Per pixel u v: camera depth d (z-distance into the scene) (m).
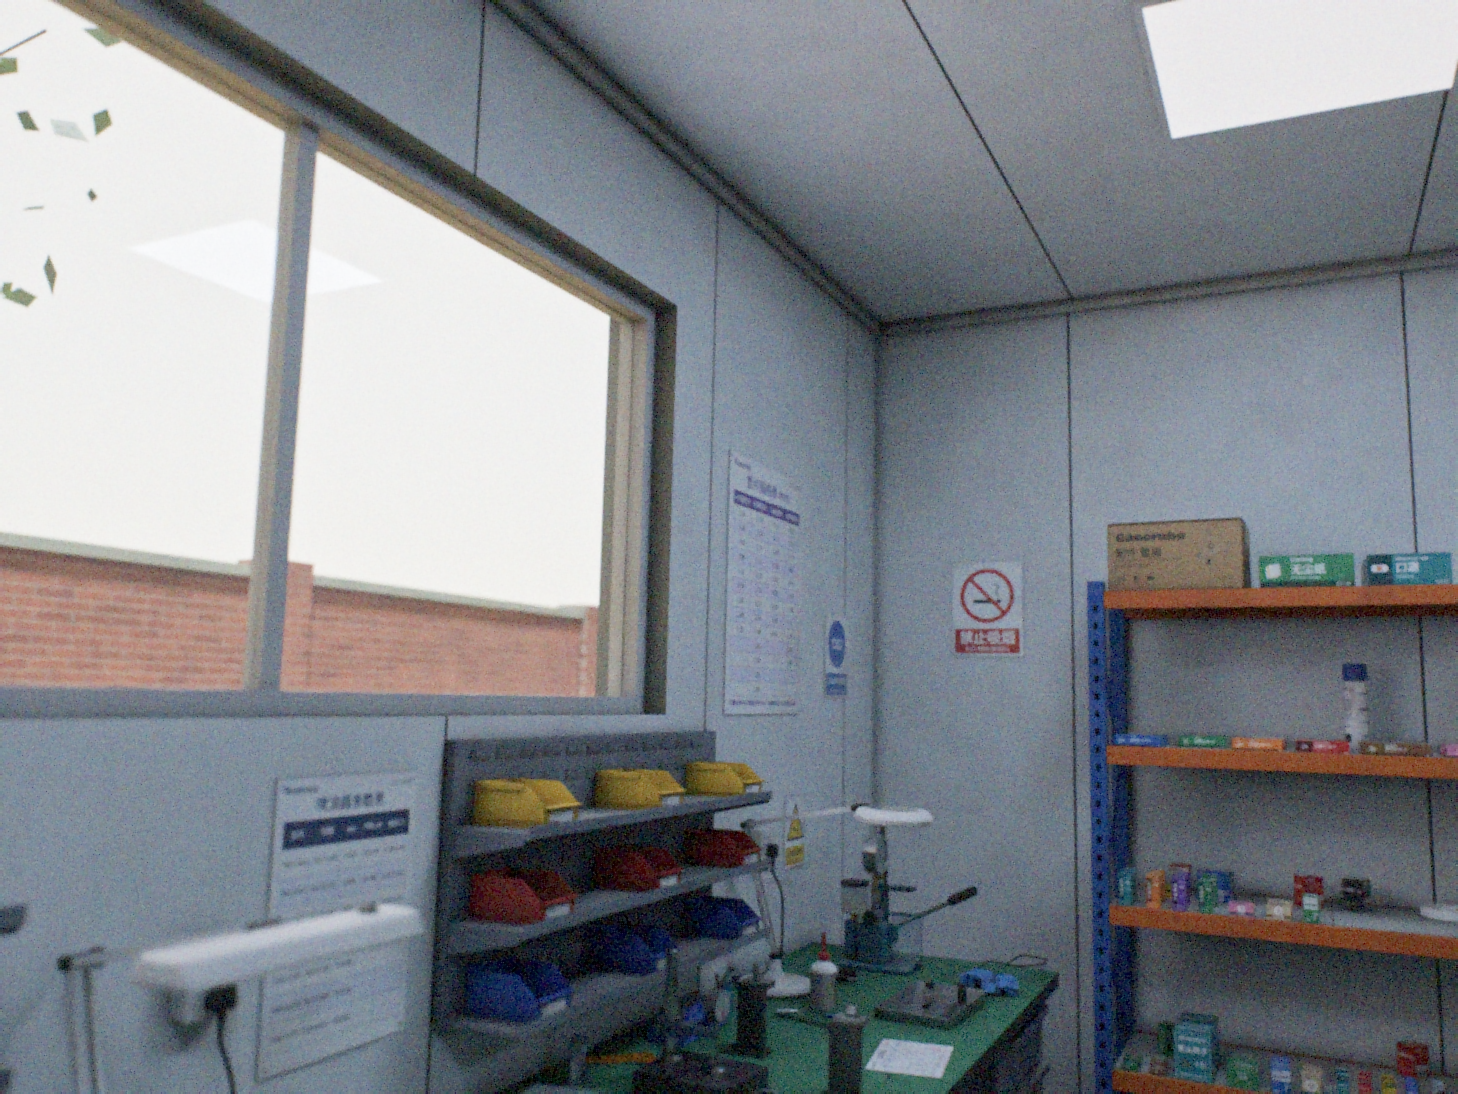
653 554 2.780
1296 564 3.098
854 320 3.987
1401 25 2.260
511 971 2.081
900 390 4.129
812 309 3.639
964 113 2.667
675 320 2.834
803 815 2.884
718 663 2.965
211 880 1.575
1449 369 3.373
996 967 3.176
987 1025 2.603
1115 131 2.734
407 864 1.912
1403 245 3.364
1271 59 2.389
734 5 2.270
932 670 3.952
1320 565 3.072
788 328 3.459
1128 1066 3.137
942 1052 2.388
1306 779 3.409
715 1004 2.106
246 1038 1.617
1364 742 2.981
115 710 1.521
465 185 2.188
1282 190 3.025
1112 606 3.281
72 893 1.397
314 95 1.868
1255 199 3.082
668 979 2.176
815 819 3.511
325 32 1.819
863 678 3.939
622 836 2.478
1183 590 3.202
